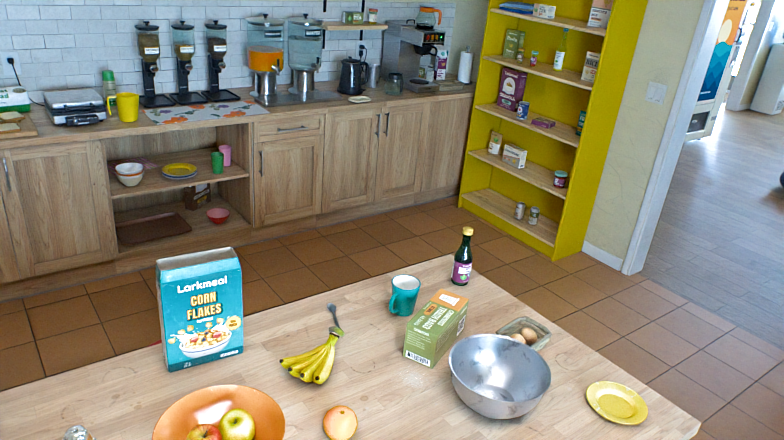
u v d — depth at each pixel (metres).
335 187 4.048
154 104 3.397
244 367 1.498
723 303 3.744
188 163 3.694
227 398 1.342
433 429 1.366
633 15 3.436
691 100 3.475
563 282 3.804
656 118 3.586
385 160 4.218
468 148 4.491
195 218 3.793
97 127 2.999
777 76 8.429
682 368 3.113
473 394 1.339
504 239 4.280
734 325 3.527
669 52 3.442
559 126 4.024
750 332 3.475
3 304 3.097
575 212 3.950
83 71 3.353
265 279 3.530
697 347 3.293
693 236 4.612
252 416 1.321
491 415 1.353
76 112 2.983
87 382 1.404
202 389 1.330
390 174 4.302
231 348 1.519
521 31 4.089
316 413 1.379
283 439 1.301
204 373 1.466
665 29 3.434
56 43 3.218
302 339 1.619
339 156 3.959
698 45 3.297
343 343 1.619
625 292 3.760
